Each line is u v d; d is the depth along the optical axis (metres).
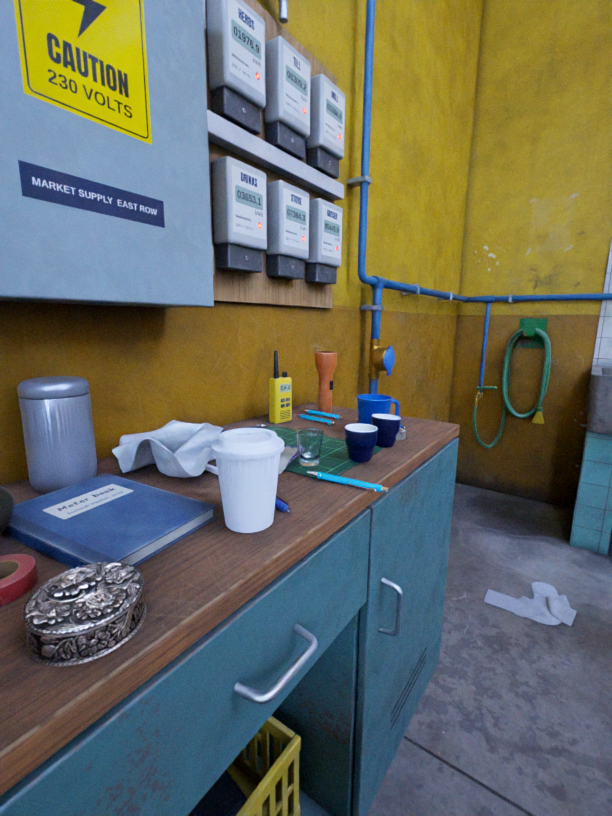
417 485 0.807
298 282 1.156
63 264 0.533
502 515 2.265
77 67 0.518
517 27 2.151
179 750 0.354
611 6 1.931
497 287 2.401
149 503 0.530
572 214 2.141
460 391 2.619
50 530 0.460
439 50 1.813
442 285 2.247
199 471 0.649
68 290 0.542
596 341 2.161
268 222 1.004
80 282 0.553
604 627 1.434
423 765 0.980
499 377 2.472
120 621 0.320
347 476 0.679
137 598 0.335
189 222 0.684
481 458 2.610
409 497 0.776
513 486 2.524
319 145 1.085
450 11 1.861
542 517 2.247
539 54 2.116
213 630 0.380
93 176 0.550
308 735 0.792
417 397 2.138
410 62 1.595
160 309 0.821
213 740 0.390
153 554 0.443
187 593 0.383
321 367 1.095
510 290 2.364
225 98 0.818
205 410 0.951
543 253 2.243
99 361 0.732
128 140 0.583
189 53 0.646
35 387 0.562
